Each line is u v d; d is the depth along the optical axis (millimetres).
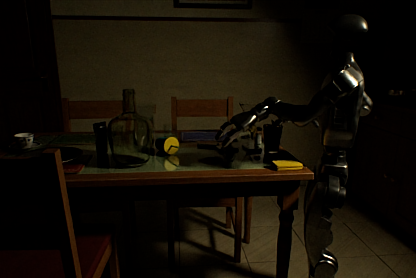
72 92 2608
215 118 2778
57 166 833
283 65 2715
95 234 1298
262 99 2774
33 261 1124
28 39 2476
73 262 942
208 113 2069
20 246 926
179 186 1220
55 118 2647
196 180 1157
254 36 2630
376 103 2322
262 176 1178
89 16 2473
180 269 1812
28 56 2508
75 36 2501
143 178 1138
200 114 2068
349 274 1775
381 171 2302
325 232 1218
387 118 2223
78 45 2520
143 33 2542
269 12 2592
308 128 2885
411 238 2101
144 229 2237
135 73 2616
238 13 2572
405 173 2063
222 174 1177
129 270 1803
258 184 1250
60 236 908
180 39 2581
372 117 2392
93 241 1248
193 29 2571
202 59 2638
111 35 2524
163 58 2607
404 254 1959
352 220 2371
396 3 2279
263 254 1955
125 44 2551
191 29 2569
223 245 2048
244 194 1255
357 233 2194
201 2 2515
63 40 2500
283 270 1349
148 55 2589
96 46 2534
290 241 1318
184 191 1227
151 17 2517
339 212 2495
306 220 1233
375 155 2368
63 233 905
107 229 1336
